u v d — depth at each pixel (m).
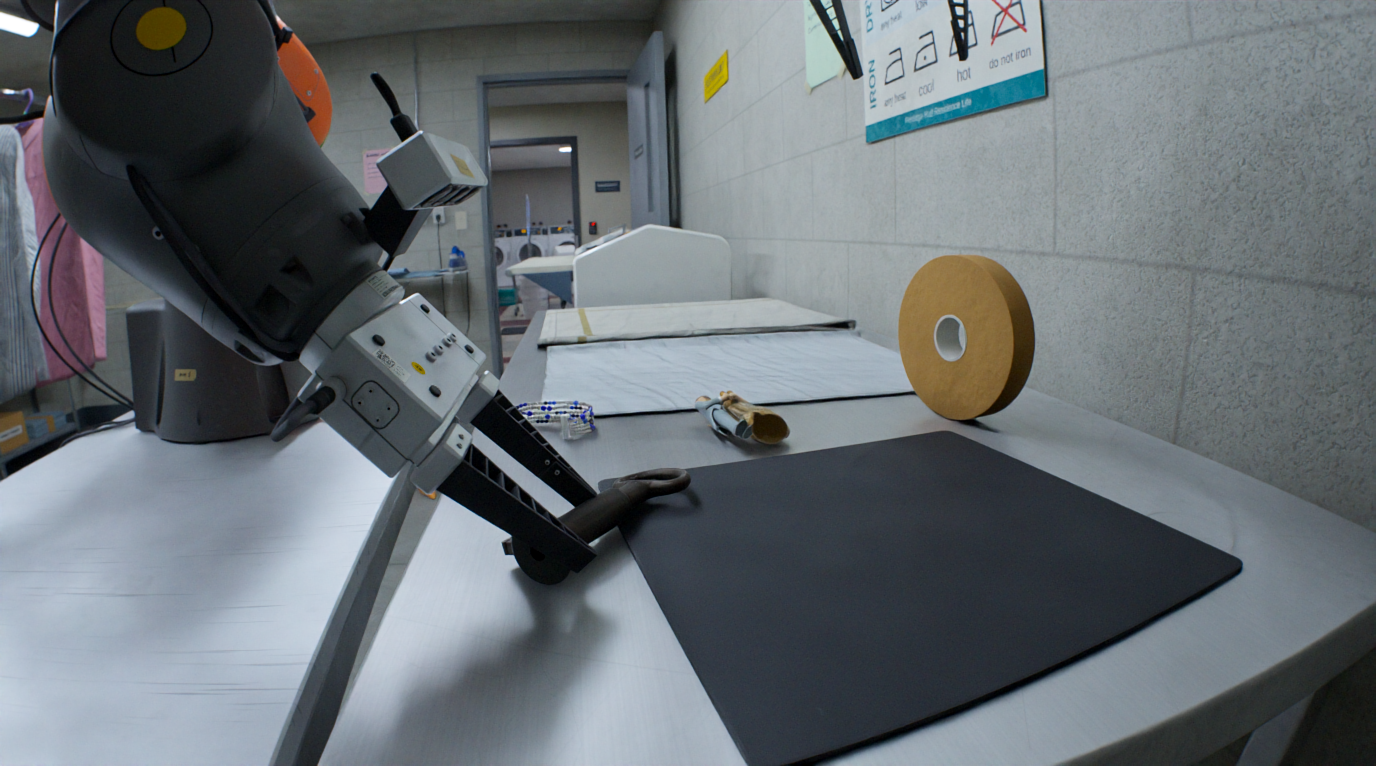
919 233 0.969
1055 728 0.200
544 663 0.264
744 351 0.938
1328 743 0.299
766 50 1.637
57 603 0.278
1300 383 0.365
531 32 3.714
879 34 0.997
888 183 1.054
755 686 0.241
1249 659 0.209
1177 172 0.470
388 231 0.282
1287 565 0.271
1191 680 0.207
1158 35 0.455
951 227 0.875
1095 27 0.533
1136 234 0.533
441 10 3.312
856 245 1.213
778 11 1.502
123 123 0.187
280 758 0.205
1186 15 0.416
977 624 0.267
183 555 0.353
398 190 0.247
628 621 0.296
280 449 0.570
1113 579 0.287
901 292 1.049
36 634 0.245
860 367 0.810
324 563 0.355
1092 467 0.447
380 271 0.297
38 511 0.399
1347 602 0.223
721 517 0.399
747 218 1.997
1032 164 0.679
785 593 0.308
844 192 1.244
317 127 0.638
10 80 2.546
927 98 0.882
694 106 2.703
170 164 0.206
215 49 0.205
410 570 0.343
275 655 0.263
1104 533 0.336
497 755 0.209
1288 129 0.344
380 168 0.244
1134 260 0.540
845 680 0.240
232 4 0.212
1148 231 0.517
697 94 2.617
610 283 1.776
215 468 0.515
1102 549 0.319
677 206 3.365
